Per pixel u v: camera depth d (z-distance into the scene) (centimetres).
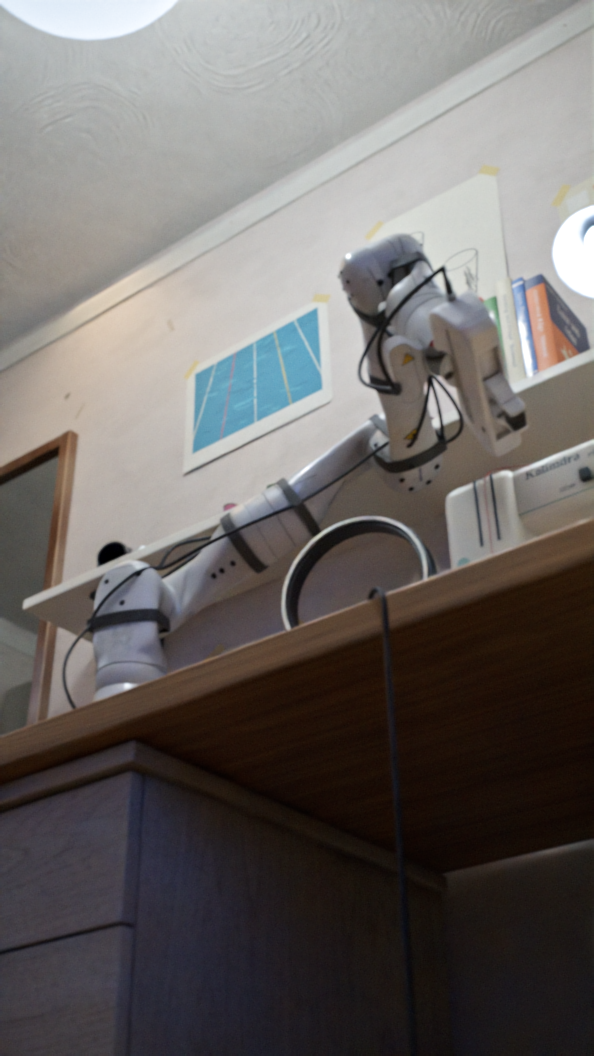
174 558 199.9
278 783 130.2
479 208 218.3
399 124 241.8
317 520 164.1
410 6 227.9
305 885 134.4
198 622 213.8
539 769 128.7
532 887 153.3
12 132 249.8
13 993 114.0
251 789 131.5
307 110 247.1
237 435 230.4
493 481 137.4
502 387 122.4
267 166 259.0
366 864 145.9
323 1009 129.2
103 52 234.5
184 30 230.9
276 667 107.2
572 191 205.8
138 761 117.4
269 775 128.2
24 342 294.2
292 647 107.1
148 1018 108.2
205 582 164.5
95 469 255.0
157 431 247.6
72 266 282.2
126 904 111.2
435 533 189.8
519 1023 146.4
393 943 144.7
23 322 297.8
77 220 270.4
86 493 252.9
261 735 119.2
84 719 119.8
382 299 140.8
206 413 239.9
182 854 119.6
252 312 246.3
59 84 240.4
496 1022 148.2
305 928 131.6
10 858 122.8
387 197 236.4
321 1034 127.4
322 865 138.4
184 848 120.1
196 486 231.6
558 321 175.5
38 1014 110.8
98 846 116.0
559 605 98.3
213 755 123.1
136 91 242.2
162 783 120.8
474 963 153.4
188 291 264.3
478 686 110.9
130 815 115.7
